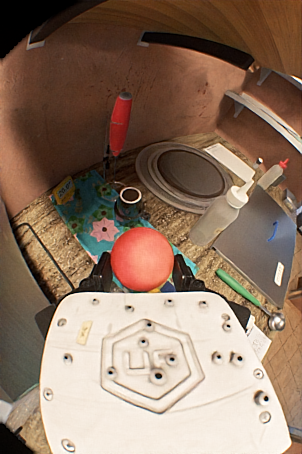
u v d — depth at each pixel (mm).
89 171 358
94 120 252
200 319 68
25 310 78
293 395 1073
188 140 679
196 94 451
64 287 222
